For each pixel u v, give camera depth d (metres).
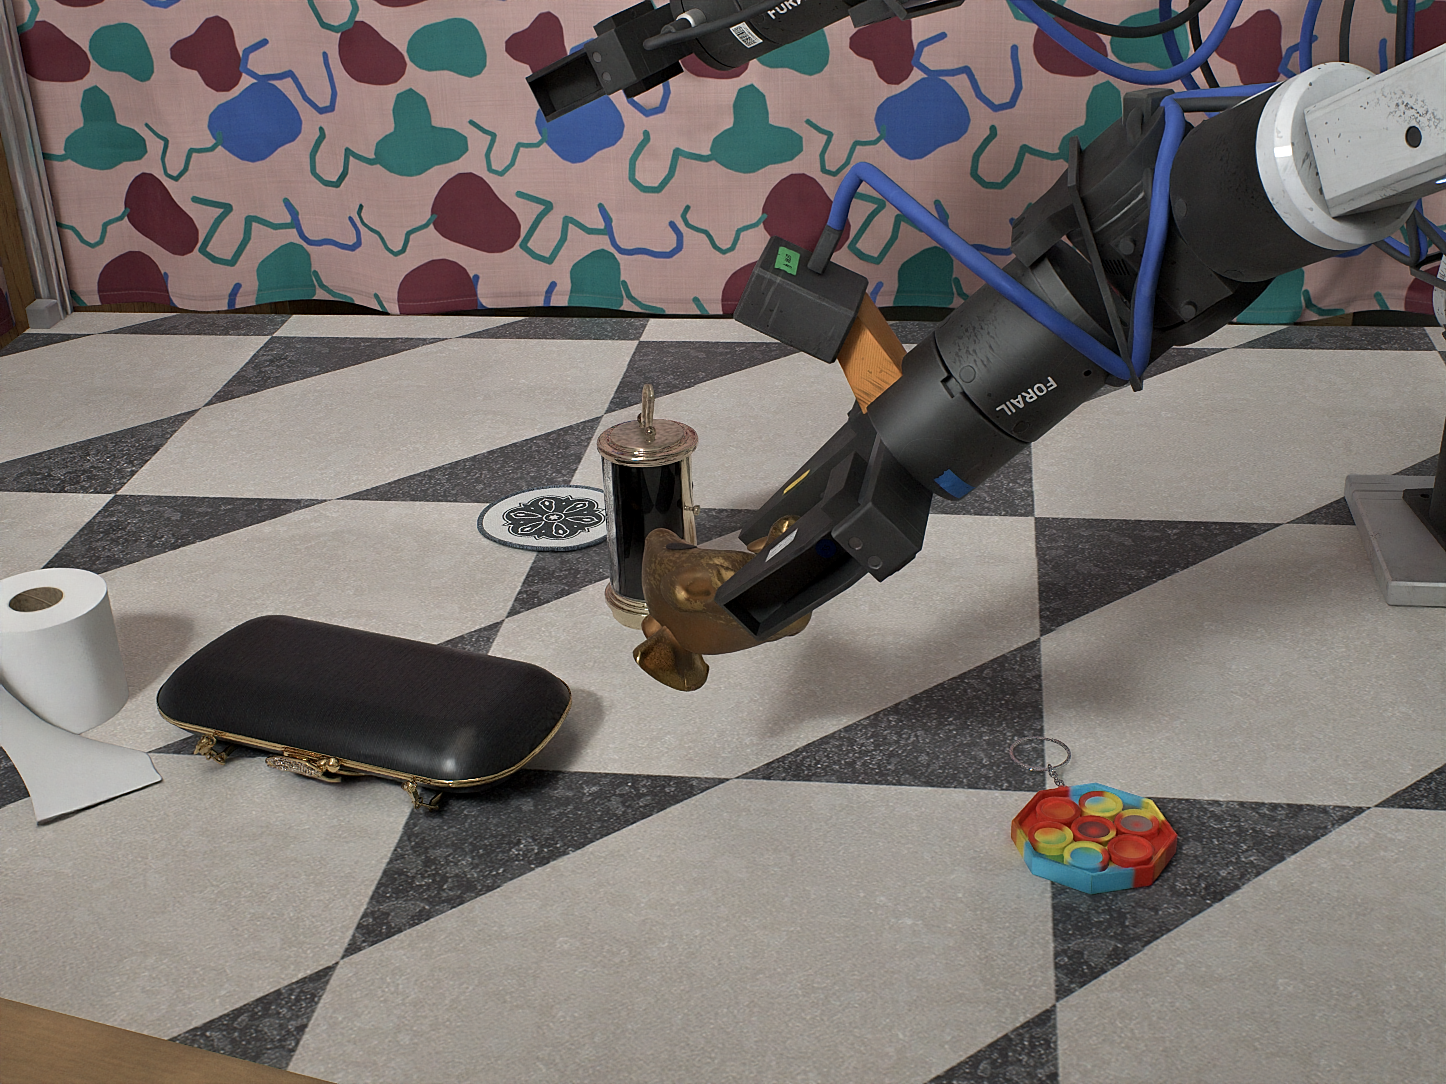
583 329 1.393
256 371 1.339
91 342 1.407
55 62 1.401
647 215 1.388
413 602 1.013
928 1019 0.699
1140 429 1.188
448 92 1.371
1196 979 0.714
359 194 1.410
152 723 0.910
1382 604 0.972
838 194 0.689
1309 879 0.767
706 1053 0.687
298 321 1.433
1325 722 0.873
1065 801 0.807
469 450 1.197
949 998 0.709
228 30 1.383
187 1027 0.710
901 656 0.942
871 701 0.904
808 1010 0.706
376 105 1.367
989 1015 0.700
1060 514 1.082
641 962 0.735
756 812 0.824
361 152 1.390
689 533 0.968
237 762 0.876
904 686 0.915
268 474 1.174
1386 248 0.992
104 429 1.251
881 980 0.720
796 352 1.334
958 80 1.329
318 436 1.227
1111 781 0.835
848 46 1.327
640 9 0.884
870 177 0.674
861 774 0.848
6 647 0.876
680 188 1.374
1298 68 1.273
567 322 1.408
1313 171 0.570
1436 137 0.520
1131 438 1.176
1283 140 0.569
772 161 1.359
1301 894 0.758
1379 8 1.270
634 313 2.593
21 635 0.873
